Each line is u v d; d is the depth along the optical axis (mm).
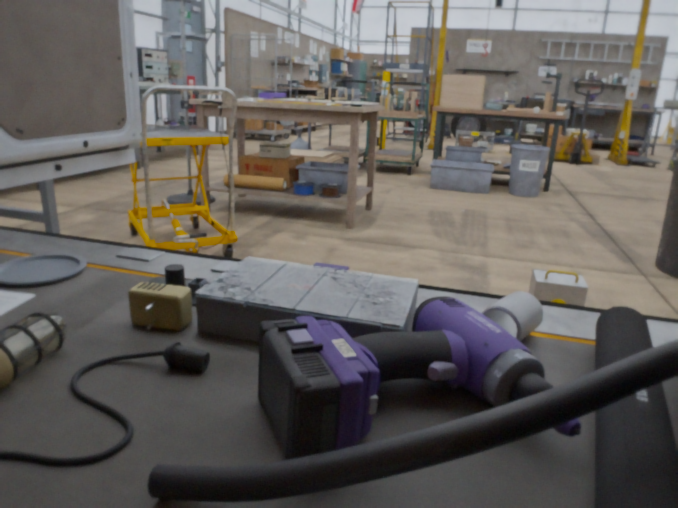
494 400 389
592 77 9820
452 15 15116
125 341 493
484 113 4796
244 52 8426
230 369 454
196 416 386
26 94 1345
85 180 4442
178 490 291
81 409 386
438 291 651
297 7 11471
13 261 670
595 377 277
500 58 10268
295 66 10777
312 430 316
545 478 337
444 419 397
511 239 3178
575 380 281
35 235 804
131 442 354
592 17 14128
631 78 7289
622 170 6881
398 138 8091
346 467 268
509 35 10090
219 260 728
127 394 409
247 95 8750
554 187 5187
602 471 297
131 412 386
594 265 2745
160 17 6549
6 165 1388
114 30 1640
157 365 454
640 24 7106
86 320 531
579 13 14185
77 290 606
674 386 455
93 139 1620
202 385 427
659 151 10374
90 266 686
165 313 511
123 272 671
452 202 4196
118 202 3677
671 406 423
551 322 574
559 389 276
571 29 14367
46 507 293
